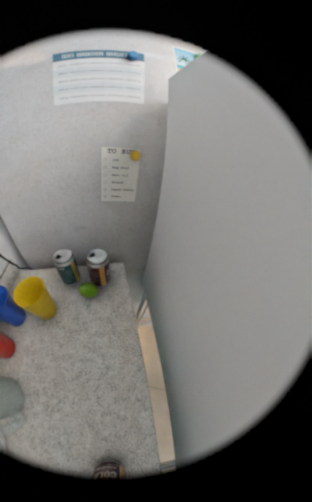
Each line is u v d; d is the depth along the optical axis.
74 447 0.094
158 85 0.149
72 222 0.402
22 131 0.202
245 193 0.087
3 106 0.141
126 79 0.143
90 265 0.345
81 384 0.215
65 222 0.399
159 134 0.241
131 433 0.124
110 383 0.218
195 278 0.198
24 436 0.091
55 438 0.106
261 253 0.079
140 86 0.155
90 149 0.264
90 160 0.283
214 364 0.122
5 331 0.297
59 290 0.414
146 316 1.075
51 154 0.258
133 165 0.299
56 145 0.245
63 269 0.357
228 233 0.122
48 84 0.133
